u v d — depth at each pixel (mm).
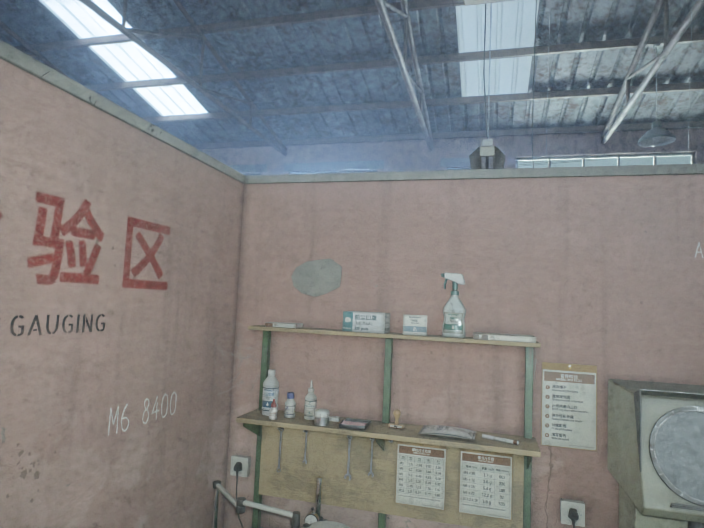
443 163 9198
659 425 1546
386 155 9496
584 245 2049
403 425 2058
